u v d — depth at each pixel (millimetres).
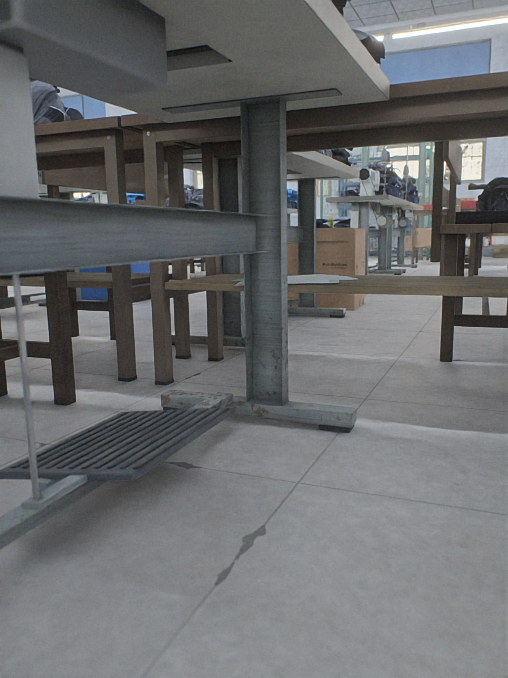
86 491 867
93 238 756
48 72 736
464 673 565
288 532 838
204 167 1885
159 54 797
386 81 1212
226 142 1852
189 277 6162
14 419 1388
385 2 9158
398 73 10161
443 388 1599
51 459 868
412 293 1374
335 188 10758
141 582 723
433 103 1283
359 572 736
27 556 787
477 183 9932
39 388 1673
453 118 1545
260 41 858
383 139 1667
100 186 2696
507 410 1393
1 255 618
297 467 1073
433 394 1542
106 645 612
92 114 12686
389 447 1165
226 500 943
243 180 1256
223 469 1069
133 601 685
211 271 1941
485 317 1867
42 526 868
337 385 1650
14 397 1582
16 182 636
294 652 597
